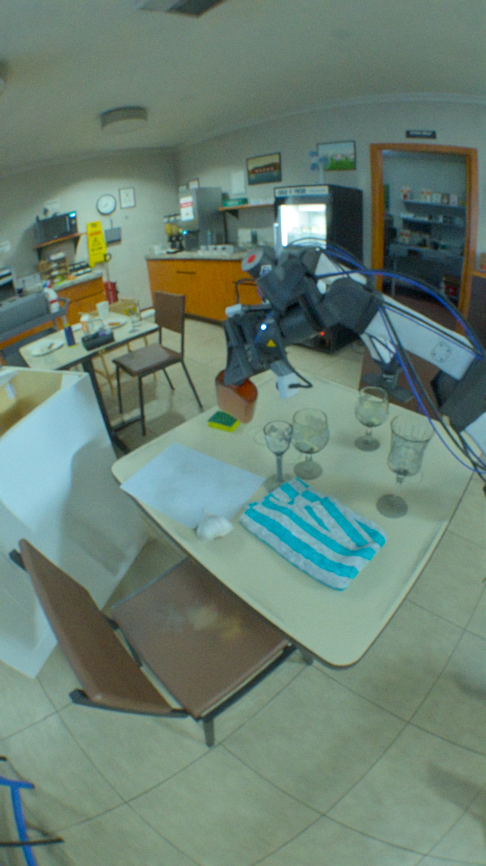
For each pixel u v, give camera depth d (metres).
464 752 0.572
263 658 0.682
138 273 4.555
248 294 3.472
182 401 2.624
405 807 0.441
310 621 0.501
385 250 3.229
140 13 0.621
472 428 0.508
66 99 1.384
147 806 0.477
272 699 0.898
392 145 2.217
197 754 0.700
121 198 3.808
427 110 1.800
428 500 0.707
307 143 2.744
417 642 1.024
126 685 0.402
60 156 2.805
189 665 0.661
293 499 0.729
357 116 2.243
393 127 2.107
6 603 0.725
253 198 3.572
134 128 2.322
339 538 0.615
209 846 0.353
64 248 3.557
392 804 0.466
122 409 2.507
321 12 0.757
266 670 0.674
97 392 2.047
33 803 0.317
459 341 0.420
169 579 0.880
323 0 0.634
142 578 1.346
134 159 3.633
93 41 0.753
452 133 1.800
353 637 0.467
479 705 0.722
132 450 2.131
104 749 0.655
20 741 0.561
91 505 1.145
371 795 0.519
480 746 0.569
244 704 0.882
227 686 0.617
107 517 1.240
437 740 0.653
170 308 2.196
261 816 0.485
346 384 2.734
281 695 0.910
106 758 0.623
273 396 1.122
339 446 0.892
